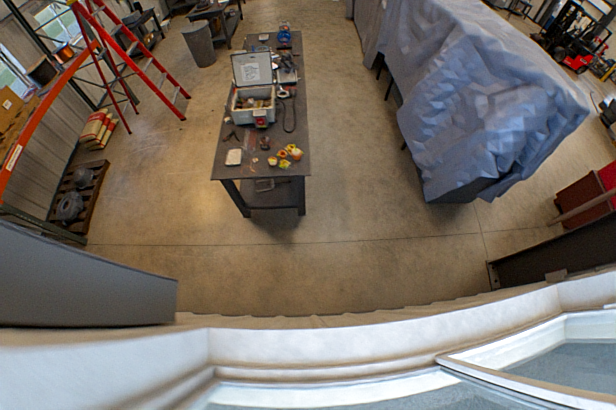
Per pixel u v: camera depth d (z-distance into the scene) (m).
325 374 0.693
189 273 2.181
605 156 2.948
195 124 2.977
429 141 2.062
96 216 2.446
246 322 1.385
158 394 0.396
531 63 0.920
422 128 2.027
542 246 1.490
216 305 2.062
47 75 1.554
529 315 0.752
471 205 2.437
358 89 3.209
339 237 2.316
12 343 0.179
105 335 0.410
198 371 0.622
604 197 0.834
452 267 2.160
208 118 3.012
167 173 2.661
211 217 2.417
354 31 4.064
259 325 1.018
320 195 2.500
